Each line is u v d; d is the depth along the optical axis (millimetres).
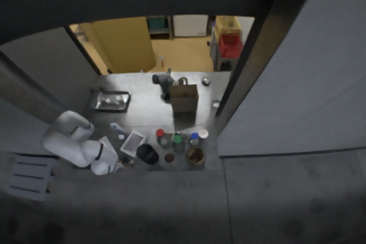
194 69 2621
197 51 2878
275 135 969
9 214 1419
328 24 246
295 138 1059
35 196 1448
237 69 613
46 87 733
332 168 1750
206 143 957
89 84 1153
